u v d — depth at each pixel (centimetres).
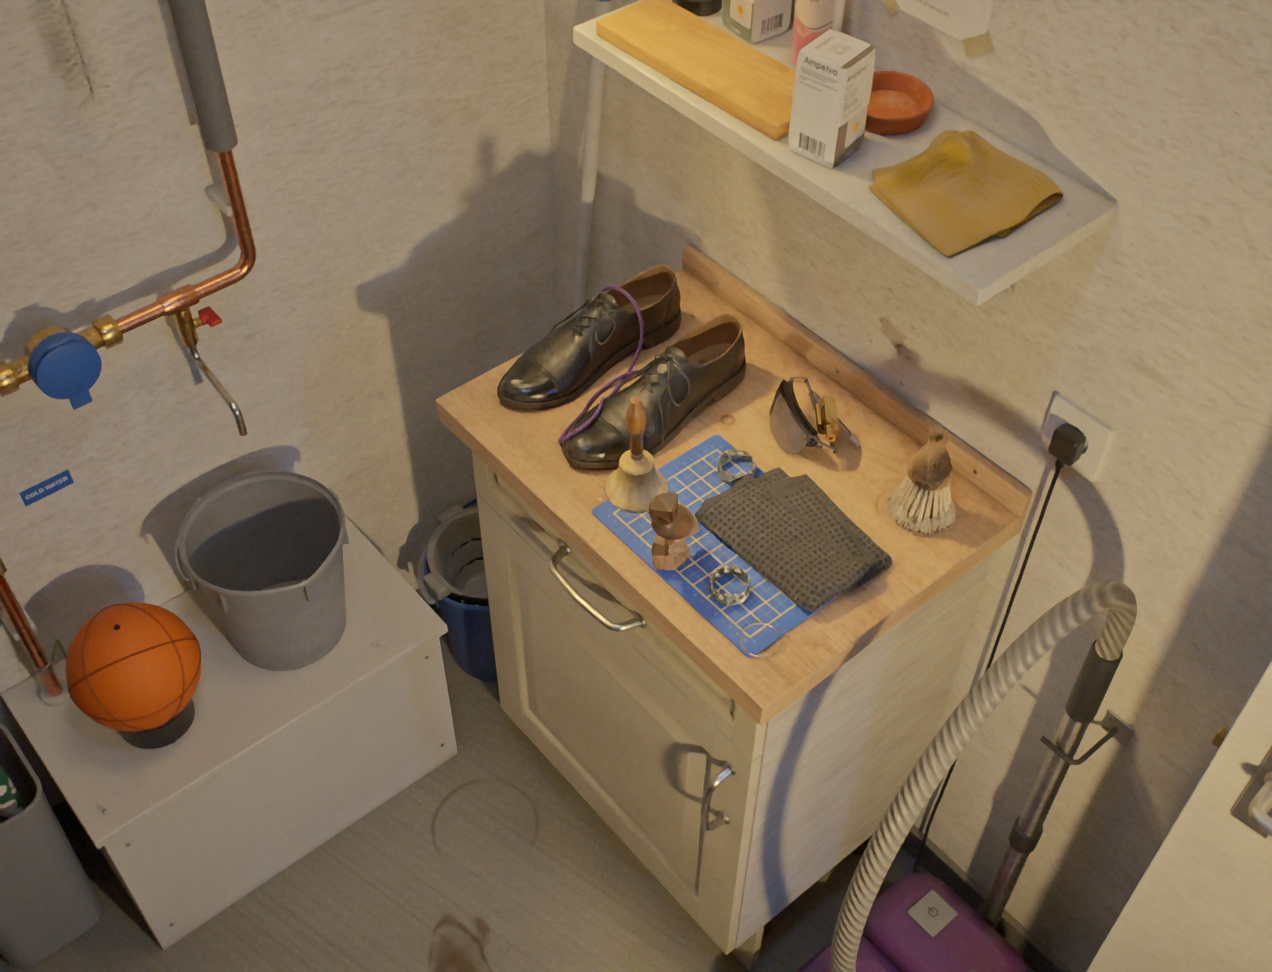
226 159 178.9
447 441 253.3
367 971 228.4
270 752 217.4
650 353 196.9
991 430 175.3
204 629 225.4
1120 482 162.0
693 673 176.0
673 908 236.4
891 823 147.8
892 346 182.6
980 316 167.0
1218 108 129.0
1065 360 159.6
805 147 146.7
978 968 207.5
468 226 224.8
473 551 262.4
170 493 215.9
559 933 233.2
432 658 232.2
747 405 189.9
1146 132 136.4
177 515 219.7
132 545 217.1
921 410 184.3
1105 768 190.4
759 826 189.0
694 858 207.3
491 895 237.6
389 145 204.3
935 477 169.1
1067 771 186.0
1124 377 153.8
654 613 167.3
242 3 175.4
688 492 178.5
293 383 219.5
